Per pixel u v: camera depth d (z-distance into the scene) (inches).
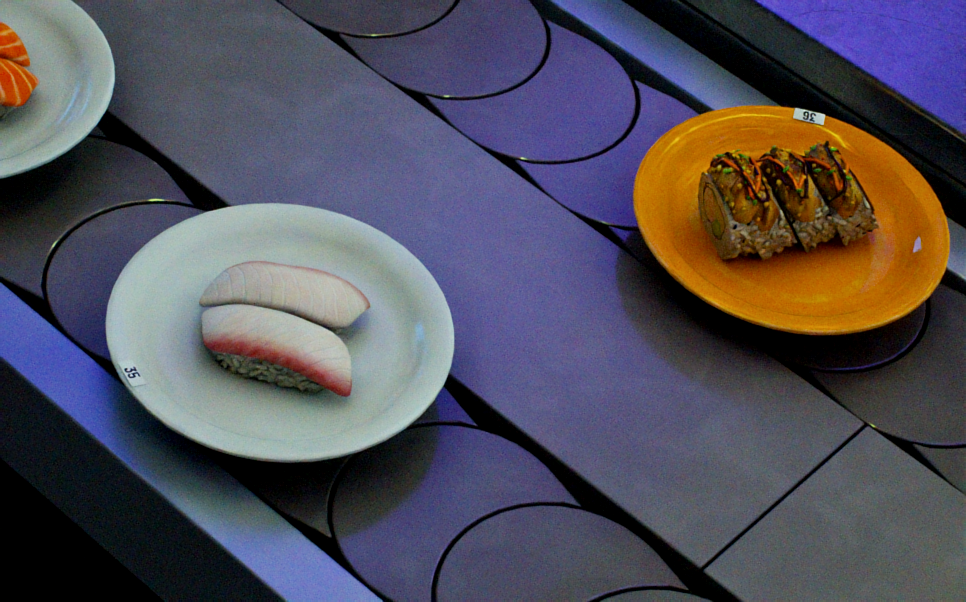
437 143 46.88
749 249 44.45
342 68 48.00
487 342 43.53
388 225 45.21
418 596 39.75
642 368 43.56
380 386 41.70
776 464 42.42
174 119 46.43
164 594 42.04
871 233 45.78
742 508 41.65
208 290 41.97
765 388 43.60
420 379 41.43
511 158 47.15
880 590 40.81
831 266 45.04
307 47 48.29
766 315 43.40
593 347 43.76
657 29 50.00
